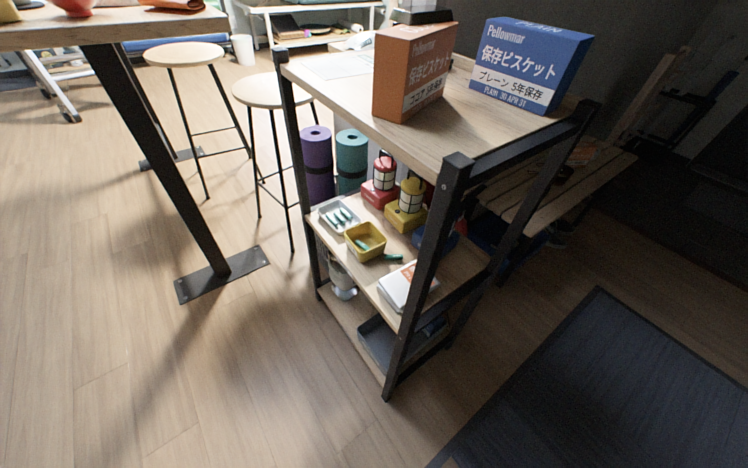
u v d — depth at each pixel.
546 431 0.901
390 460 0.836
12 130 2.007
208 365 0.994
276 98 0.962
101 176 1.696
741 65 1.738
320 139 0.915
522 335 1.127
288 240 1.415
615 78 1.458
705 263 1.441
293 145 0.671
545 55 0.392
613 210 1.705
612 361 1.066
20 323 1.064
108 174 1.712
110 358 0.994
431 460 0.840
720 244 1.545
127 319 1.094
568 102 0.447
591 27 1.005
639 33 1.292
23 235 1.356
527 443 0.877
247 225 1.473
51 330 1.051
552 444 0.878
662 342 1.129
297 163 0.708
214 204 1.572
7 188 1.582
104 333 1.053
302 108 2.489
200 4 0.604
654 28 1.364
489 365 1.040
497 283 1.278
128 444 0.833
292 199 1.633
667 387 1.011
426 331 0.977
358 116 0.399
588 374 1.029
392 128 0.379
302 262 1.324
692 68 1.896
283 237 1.427
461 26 0.653
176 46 1.318
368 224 0.760
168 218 1.480
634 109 1.425
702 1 1.542
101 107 2.318
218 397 0.927
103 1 0.574
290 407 0.918
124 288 1.186
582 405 0.958
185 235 1.405
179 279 1.222
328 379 0.981
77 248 1.318
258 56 3.454
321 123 2.308
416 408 0.933
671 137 2.005
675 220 1.668
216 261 1.168
